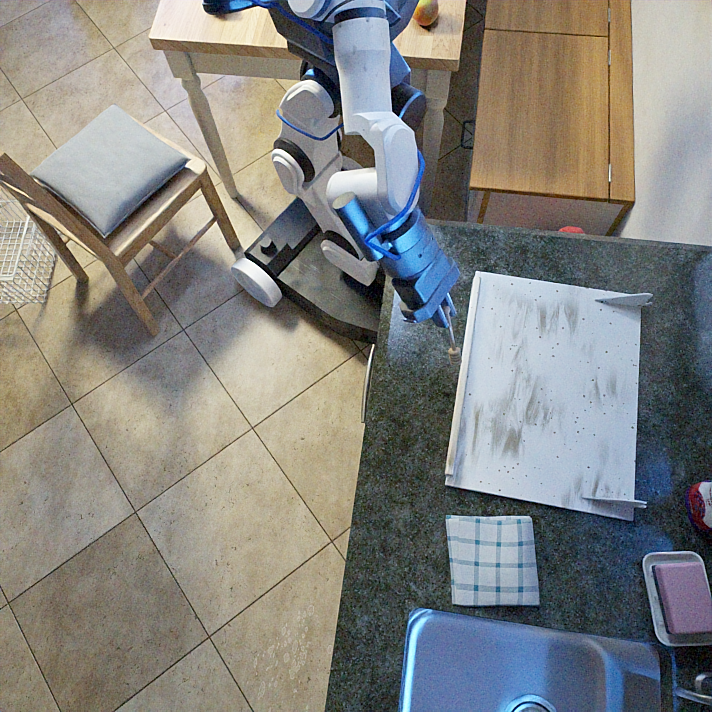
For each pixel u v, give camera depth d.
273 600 1.832
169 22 1.660
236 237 2.232
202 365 2.116
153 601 1.847
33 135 2.521
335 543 1.882
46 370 2.138
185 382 2.097
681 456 1.030
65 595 1.866
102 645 1.810
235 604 1.833
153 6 2.755
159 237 2.313
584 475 1.019
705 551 0.974
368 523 1.015
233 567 1.871
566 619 0.949
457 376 1.100
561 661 1.151
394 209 0.777
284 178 1.691
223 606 1.833
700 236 1.303
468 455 1.039
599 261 1.169
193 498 1.953
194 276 2.245
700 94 1.388
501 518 1.000
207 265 2.259
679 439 1.040
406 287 0.885
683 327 1.112
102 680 1.777
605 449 1.033
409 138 0.774
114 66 2.637
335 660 0.952
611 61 1.921
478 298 1.144
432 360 1.113
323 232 1.940
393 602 0.970
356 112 0.767
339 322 1.984
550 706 1.128
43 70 2.648
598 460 1.027
